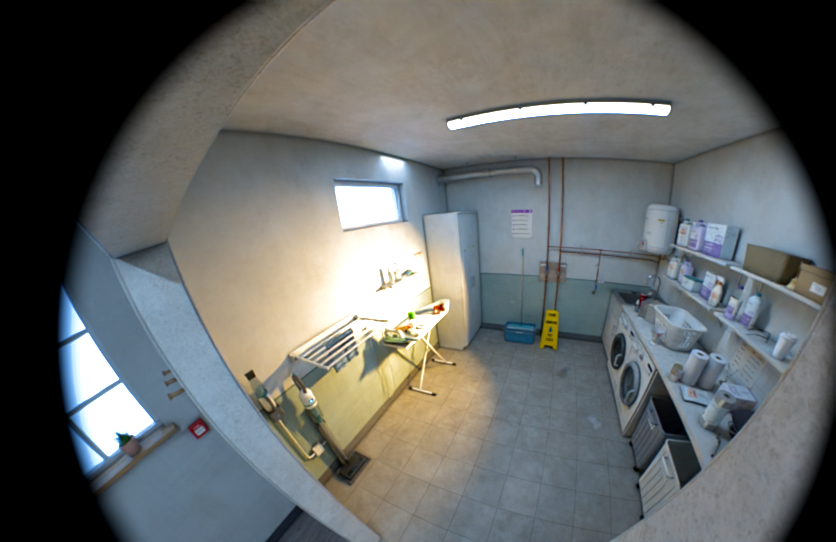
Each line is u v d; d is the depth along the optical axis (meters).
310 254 1.428
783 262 0.566
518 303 3.590
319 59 0.507
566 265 2.975
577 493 1.468
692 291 1.475
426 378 2.990
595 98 0.881
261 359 1.191
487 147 2.004
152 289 0.310
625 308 2.270
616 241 2.530
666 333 1.533
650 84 0.622
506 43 0.544
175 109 0.057
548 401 2.404
